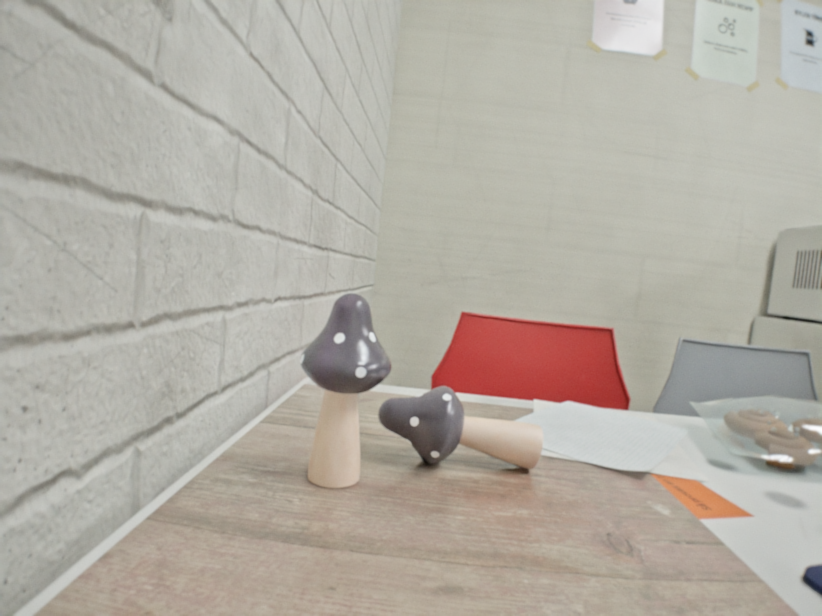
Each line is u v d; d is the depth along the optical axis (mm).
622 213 1445
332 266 856
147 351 309
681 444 490
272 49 458
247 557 229
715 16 1379
